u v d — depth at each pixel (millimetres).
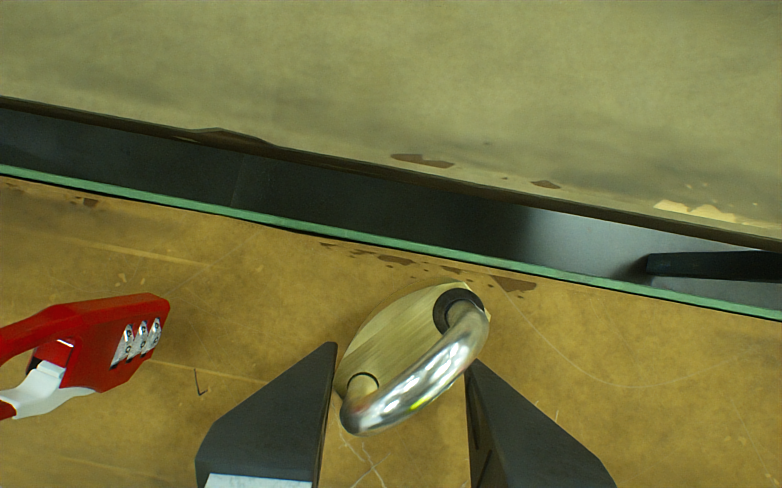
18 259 185
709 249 1050
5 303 185
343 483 182
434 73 183
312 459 106
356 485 182
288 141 184
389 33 184
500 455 115
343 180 1066
